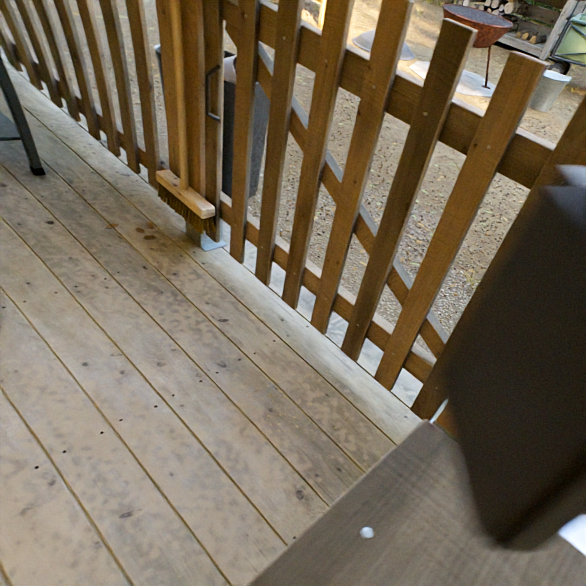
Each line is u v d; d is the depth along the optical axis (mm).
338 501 329
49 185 1812
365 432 1290
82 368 1251
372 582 295
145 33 1461
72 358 1267
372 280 1195
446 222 975
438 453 377
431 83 882
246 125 1297
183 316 1465
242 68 1218
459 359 72
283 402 1304
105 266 1554
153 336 1380
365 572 299
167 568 952
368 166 1065
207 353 1376
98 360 1279
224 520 1041
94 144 2108
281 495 1108
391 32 898
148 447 1128
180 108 1401
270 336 1482
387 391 1417
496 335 62
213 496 1074
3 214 1633
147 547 972
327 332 1553
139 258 1620
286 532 1050
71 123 2194
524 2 5882
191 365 1332
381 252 1135
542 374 51
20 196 1724
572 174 54
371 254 1161
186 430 1180
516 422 55
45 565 920
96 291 1464
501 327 61
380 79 952
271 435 1219
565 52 4763
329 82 1043
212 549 993
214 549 994
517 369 56
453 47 830
